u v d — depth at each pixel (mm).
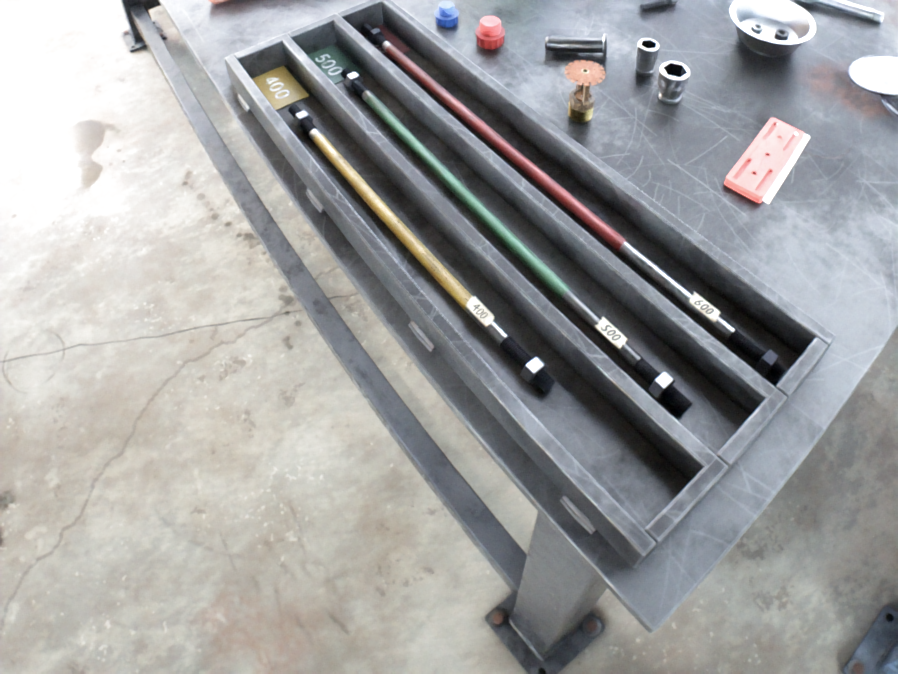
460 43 824
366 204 608
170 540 1002
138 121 2014
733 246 552
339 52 810
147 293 1479
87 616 866
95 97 2112
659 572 335
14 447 1116
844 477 1063
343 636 883
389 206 606
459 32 844
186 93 1881
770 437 404
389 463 1157
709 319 479
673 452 387
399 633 890
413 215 597
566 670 833
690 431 414
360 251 549
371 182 632
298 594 940
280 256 1402
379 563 993
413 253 548
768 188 594
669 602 319
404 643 876
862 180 605
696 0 897
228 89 752
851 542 956
